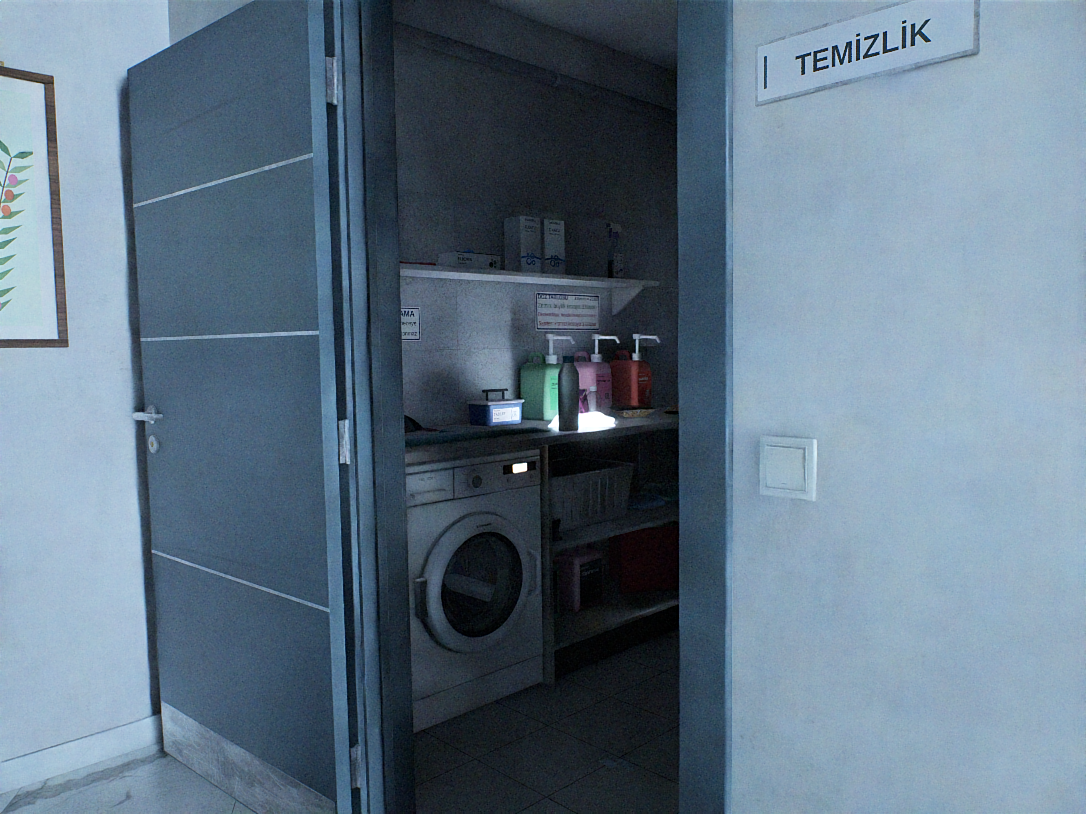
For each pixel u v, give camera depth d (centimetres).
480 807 217.5
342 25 181.1
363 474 189.5
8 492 226.1
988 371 92.1
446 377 329.6
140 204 232.5
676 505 365.0
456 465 263.2
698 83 114.6
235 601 212.9
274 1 183.1
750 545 115.7
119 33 240.3
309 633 191.4
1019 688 91.9
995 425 91.9
